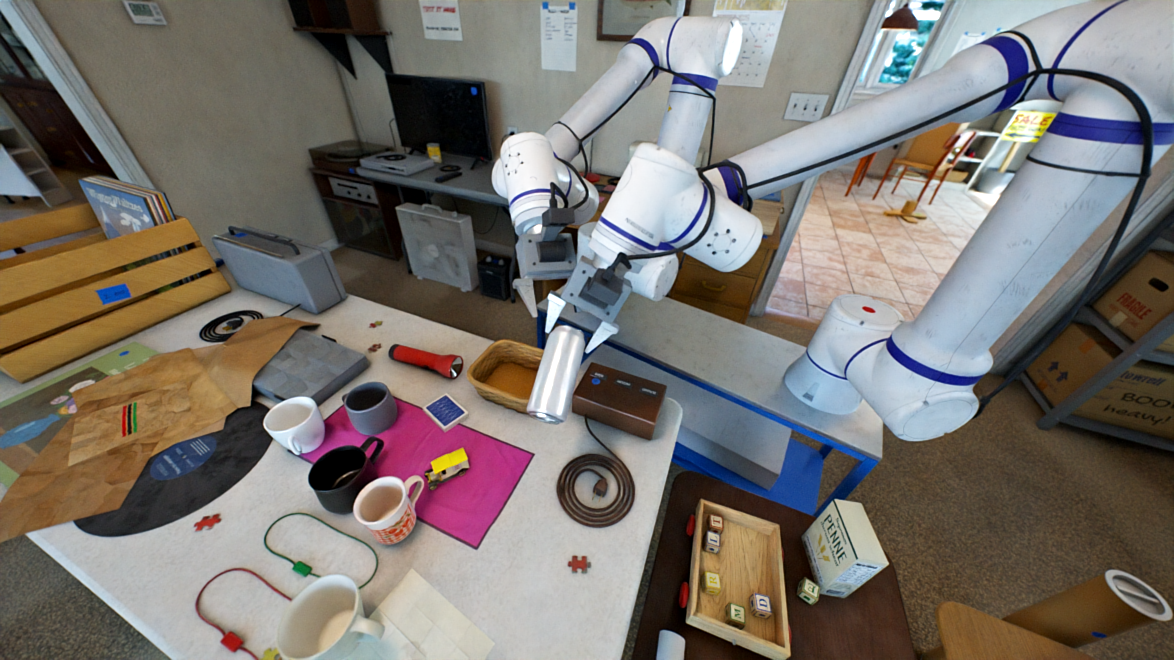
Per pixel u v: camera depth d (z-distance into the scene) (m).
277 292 1.150
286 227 2.681
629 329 1.314
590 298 0.584
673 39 0.948
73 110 1.792
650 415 0.796
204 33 2.054
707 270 1.846
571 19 1.994
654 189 0.514
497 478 0.740
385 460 0.763
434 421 0.838
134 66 1.861
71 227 1.112
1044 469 1.643
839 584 0.838
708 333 1.310
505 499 0.707
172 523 0.658
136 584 0.586
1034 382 1.928
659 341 1.267
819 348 1.014
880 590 0.890
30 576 1.217
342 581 0.528
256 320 1.097
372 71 2.631
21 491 0.691
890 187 4.879
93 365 0.941
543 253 0.637
